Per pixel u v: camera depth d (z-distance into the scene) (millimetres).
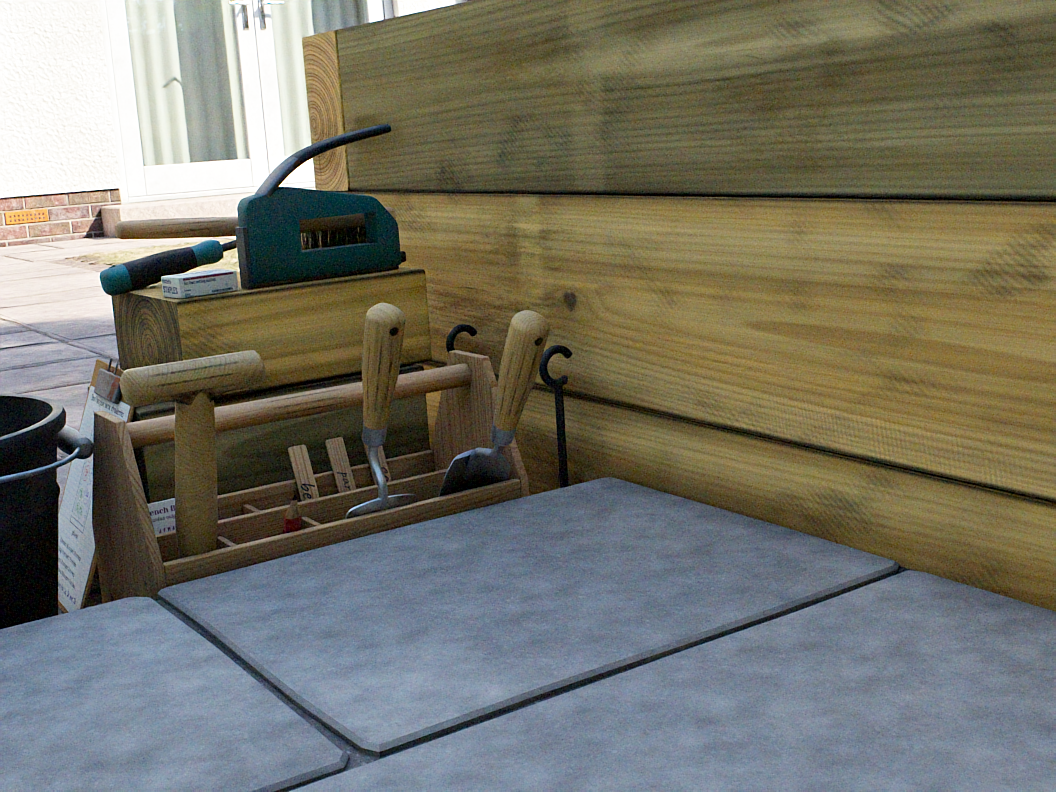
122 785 712
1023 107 840
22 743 770
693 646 864
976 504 923
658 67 1127
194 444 1019
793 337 1044
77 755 751
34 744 768
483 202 1392
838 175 979
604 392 1267
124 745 760
